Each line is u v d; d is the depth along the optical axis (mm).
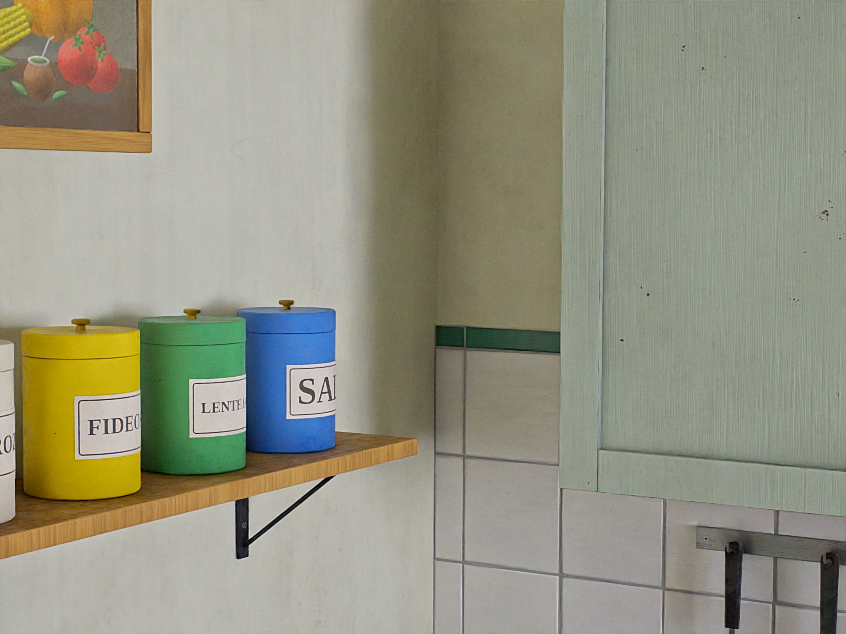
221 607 2044
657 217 1954
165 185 1922
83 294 1814
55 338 1597
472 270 2422
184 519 1977
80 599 1830
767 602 2224
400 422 2380
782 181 1877
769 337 1896
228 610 2057
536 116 2357
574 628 2366
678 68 1930
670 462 1956
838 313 1855
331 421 1933
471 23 2399
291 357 1892
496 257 2401
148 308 1906
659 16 1938
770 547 2208
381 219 2315
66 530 1512
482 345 2412
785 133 1872
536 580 2392
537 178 2362
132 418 1637
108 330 1648
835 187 1848
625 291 1979
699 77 1918
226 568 2050
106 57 1809
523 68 2362
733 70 1898
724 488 1925
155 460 1762
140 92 1853
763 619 2227
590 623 2353
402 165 2356
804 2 1853
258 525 2102
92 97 1793
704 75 1915
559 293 2355
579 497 2350
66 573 1809
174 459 1753
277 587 2142
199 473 1755
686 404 1950
